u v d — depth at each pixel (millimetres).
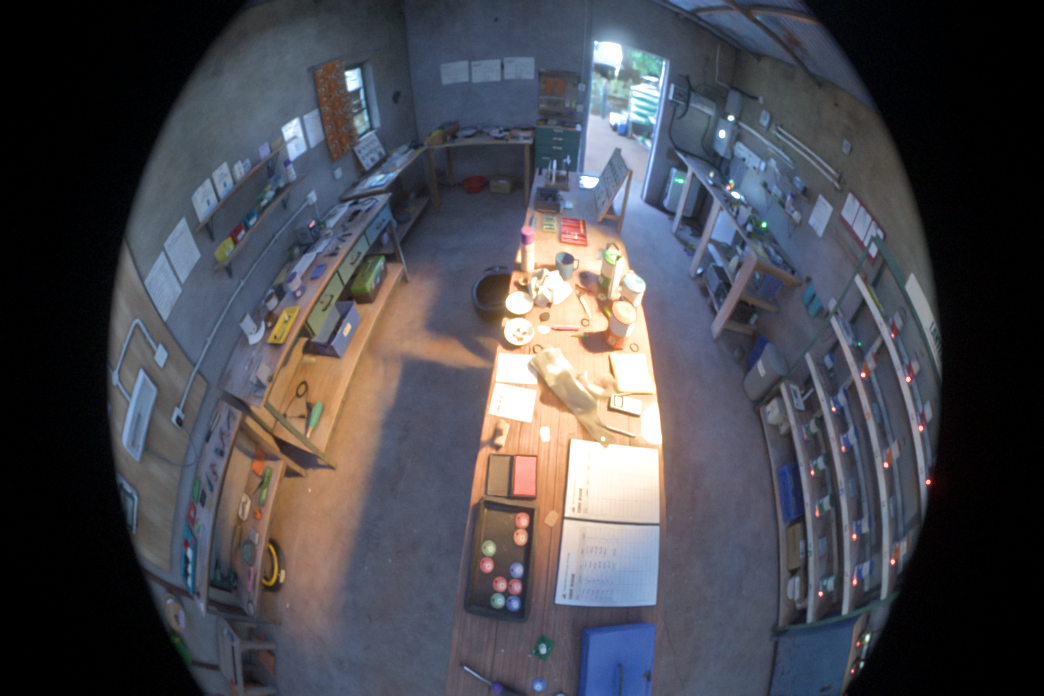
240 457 1177
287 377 1742
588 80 2483
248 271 1170
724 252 2230
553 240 1432
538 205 1580
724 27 1036
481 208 3351
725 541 1394
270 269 1399
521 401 904
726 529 1435
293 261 1550
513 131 2854
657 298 2528
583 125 2978
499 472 785
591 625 568
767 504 1470
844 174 638
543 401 905
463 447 1786
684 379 2056
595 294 1161
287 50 647
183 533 446
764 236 1795
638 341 1036
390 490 1613
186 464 623
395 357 2144
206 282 782
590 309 1114
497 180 3508
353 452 1724
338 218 1793
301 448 1503
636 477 764
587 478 768
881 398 555
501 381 941
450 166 3550
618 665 437
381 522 1502
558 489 764
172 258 423
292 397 1698
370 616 1182
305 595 1147
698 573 1316
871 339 680
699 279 2748
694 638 1091
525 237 1088
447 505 1591
